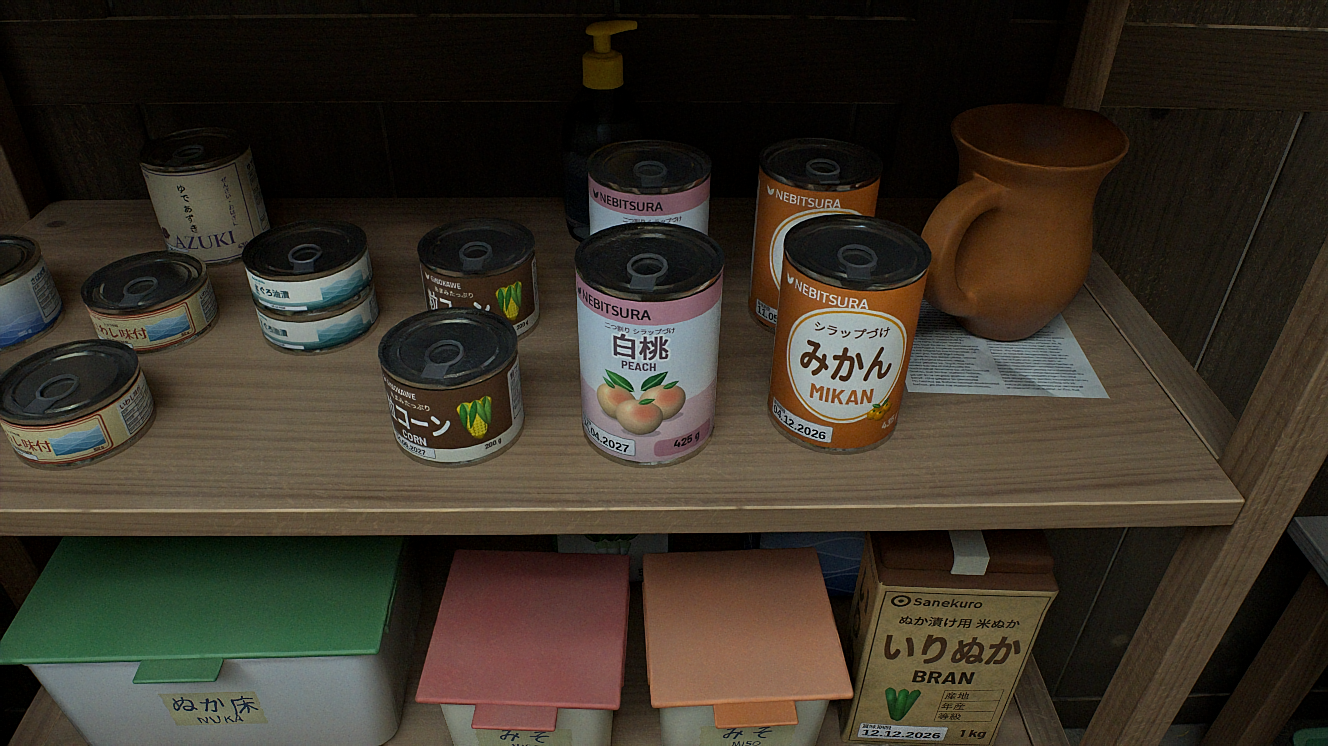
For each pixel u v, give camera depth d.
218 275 0.678
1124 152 0.537
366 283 0.600
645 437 0.502
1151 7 0.717
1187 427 0.549
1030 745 0.774
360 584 0.718
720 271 0.468
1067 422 0.552
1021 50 0.733
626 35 0.719
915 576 0.654
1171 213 0.825
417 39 0.716
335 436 0.532
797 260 0.478
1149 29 0.725
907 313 0.480
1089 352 0.612
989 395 0.572
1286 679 1.056
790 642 0.710
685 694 0.671
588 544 0.874
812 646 0.707
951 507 0.495
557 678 0.681
